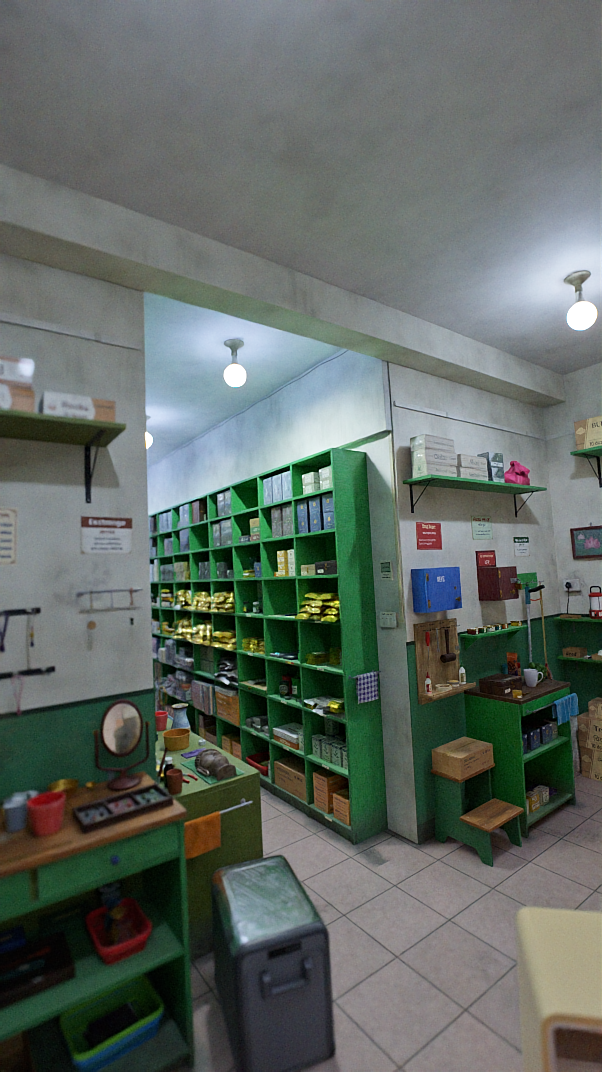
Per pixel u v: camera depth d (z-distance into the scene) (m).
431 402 3.264
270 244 2.221
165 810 1.622
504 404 3.786
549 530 4.008
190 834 2.013
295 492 3.406
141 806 1.598
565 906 2.230
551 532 4.024
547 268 2.495
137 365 2.117
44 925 1.647
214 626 4.402
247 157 1.735
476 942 2.050
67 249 1.847
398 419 3.058
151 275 2.045
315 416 3.576
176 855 1.601
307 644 3.348
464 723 3.164
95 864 1.455
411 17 1.289
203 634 4.546
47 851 1.390
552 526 4.043
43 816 1.472
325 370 3.484
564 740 3.170
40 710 1.783
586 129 1.664
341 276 2.497
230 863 2.164
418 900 2.346
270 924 1.613
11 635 1.752
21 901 1.335
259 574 3.790
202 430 5.042
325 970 1.585
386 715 3.057
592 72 1.455
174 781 2.080
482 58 1.408
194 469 5.307
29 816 1.489
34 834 1.490
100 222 1.873
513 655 3.315
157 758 2.515
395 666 2.999
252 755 3.989
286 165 1.780
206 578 4.580
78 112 1.516
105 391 2.028
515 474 3.492
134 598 2.021
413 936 2.109
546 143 1.721
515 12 1.281
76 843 1.431
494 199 1.995
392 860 2.693
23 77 1.389
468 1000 1.764
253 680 3.924
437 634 3.011
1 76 1.380
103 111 1.519
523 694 2.943
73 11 1.226
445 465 3.020
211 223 2.063
